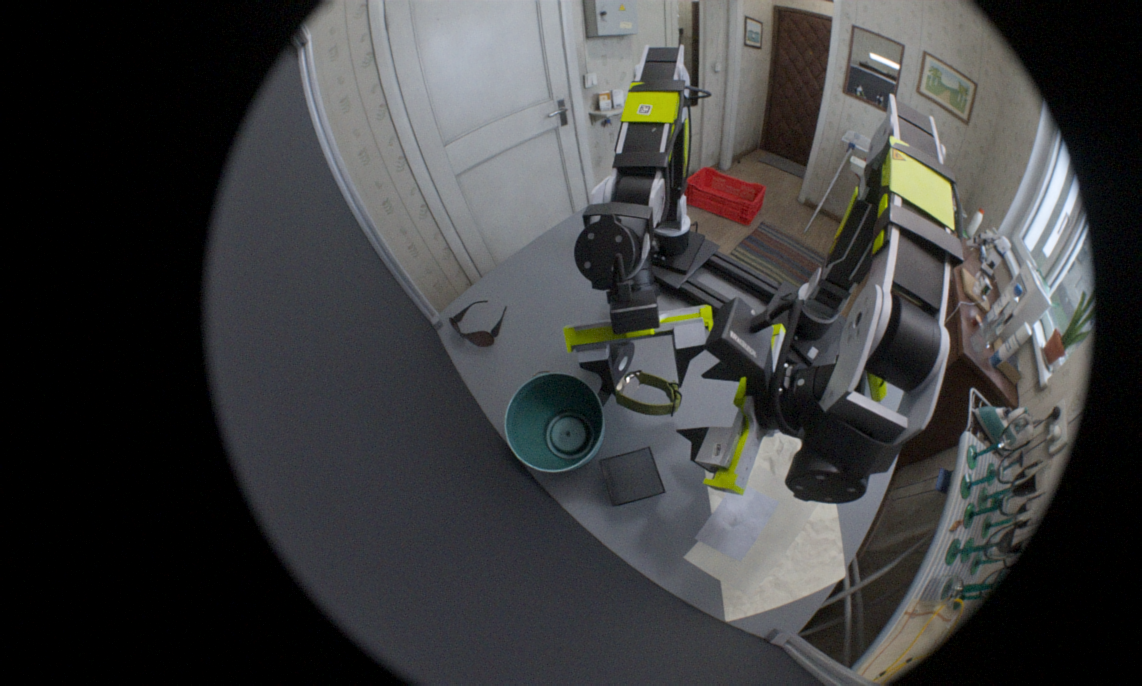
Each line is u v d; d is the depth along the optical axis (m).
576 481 0.424
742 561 0.319
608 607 0.159
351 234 0.284
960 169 0.991
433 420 0.243
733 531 0.355
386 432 0.137
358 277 0.251
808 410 0.174
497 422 0.488
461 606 0.059
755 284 0.634
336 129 0.409
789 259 1.896
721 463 0.214
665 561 0.332
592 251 0.272
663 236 0.620
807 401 0.186
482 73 0.797
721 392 0.521
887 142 0.160
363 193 0.667
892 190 0.145
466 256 1.271
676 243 0.635
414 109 0.661
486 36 0.674
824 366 0.206
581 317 0.642
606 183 0.320
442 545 0.095
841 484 0.125
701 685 0.063
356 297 0.217
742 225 2.151
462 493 0.176
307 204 0.133
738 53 1.774
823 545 0.308
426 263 1.098
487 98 0.902
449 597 0.059
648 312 0.248
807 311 0.470
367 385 0.150
